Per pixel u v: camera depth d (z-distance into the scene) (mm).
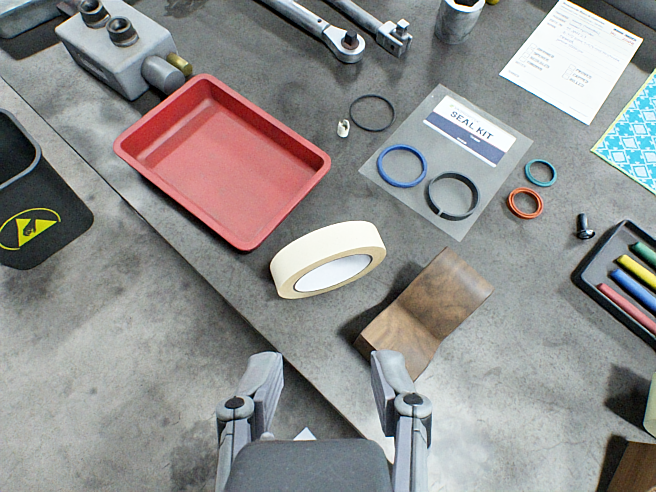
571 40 589
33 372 1153
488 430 374
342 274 404
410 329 357
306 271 329
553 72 561
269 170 466
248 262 423
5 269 1264
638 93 555
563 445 374
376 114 512
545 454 370
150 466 1082
